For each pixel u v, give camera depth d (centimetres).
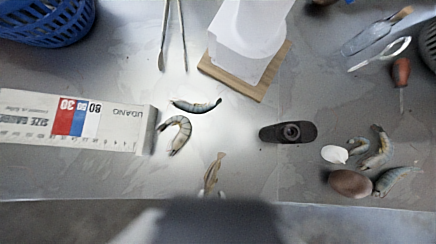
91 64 31.5
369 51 36.5
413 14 38.3
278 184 31.5
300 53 35.3
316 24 36.4
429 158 34.5
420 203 33.2
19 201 102.8
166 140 30.9
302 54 35.3
